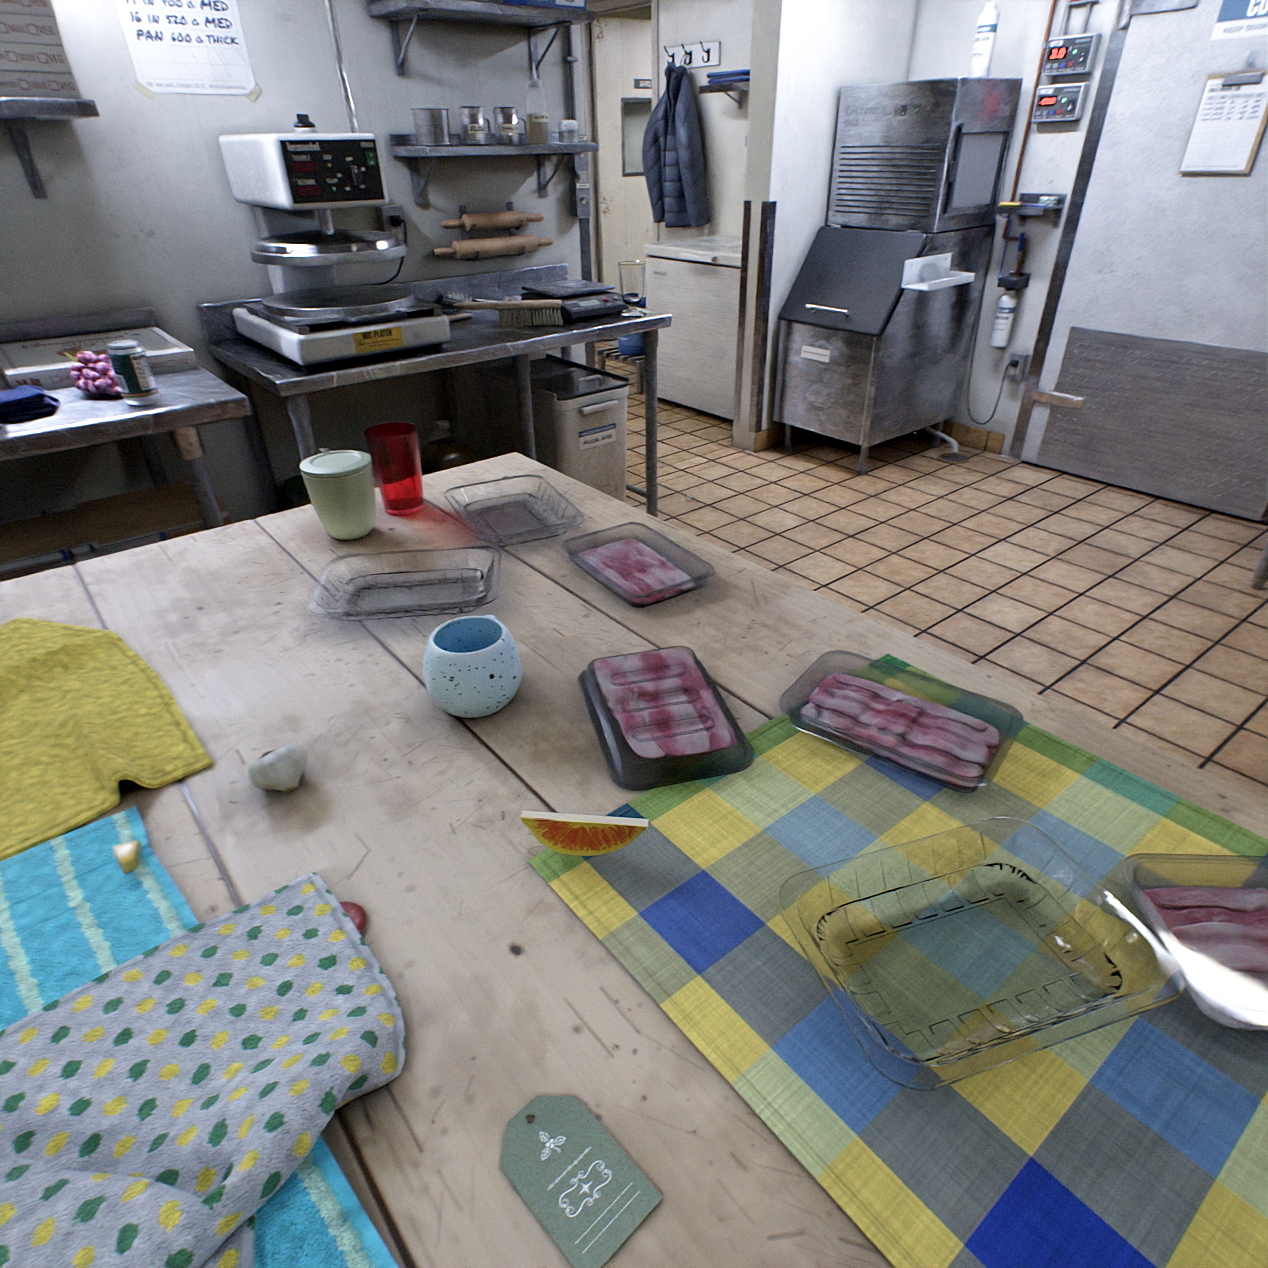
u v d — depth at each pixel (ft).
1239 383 10.055
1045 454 12.168
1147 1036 1.659
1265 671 7.654
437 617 3.176
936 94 10.288
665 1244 1.369
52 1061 1.636
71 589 3.434
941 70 11.681
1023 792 2.265
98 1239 1.286
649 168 15.865
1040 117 10.757
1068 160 10.819
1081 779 2.306
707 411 14.749
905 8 11.528
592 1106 1.561
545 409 8.467
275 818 2.243
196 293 7.525
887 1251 1.351
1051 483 11.795
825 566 9.682
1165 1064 1.610
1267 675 7.599
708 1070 1.616
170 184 7.100
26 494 7.328
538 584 3.397
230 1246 1.358
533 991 1.771
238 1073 1.586
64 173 6.655
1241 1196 1.417
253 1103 1.478
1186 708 7.191
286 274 7.577
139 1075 1.606
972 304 12.084
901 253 10.980
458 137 8.381
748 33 13.903
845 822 2.176
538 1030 1.694
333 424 8.766
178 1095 1.570
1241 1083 1.579
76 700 2.720
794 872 2.032
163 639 3.072
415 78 7.967
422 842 2.154
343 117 7.713
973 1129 1.509
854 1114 1.534
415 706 2.675
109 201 6.893
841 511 11.088
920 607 8.799
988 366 12.554
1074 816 2.183
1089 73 10.337
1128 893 1.963
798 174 11.486
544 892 2.002
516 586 3.386
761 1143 1.500
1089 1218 1.389
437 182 8.466
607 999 1.751
